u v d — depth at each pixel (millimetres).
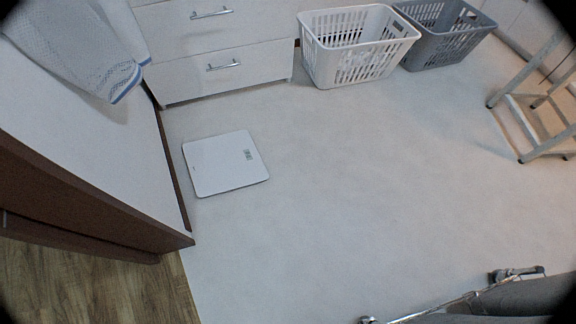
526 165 1103
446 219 979
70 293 826
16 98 293
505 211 993
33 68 347
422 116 1232
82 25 407
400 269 888
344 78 1257
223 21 901
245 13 898
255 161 1069
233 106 1250
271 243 932
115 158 553
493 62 1464
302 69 1384
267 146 1138
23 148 275
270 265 894
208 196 1019
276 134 1170
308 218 979
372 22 1301
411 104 1270
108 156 522
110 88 548
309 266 894
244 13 897
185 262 895
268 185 1045
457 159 1114
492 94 1323
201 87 1161
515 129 1206
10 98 281
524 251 910
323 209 997
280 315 815
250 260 902
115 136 599
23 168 283
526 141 1170
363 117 1224
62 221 439
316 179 1060
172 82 1082
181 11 817
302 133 1174
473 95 1314
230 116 1219
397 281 868
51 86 387
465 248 922
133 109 833
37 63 361
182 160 1099
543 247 915
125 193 537
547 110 1280
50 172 311
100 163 475
